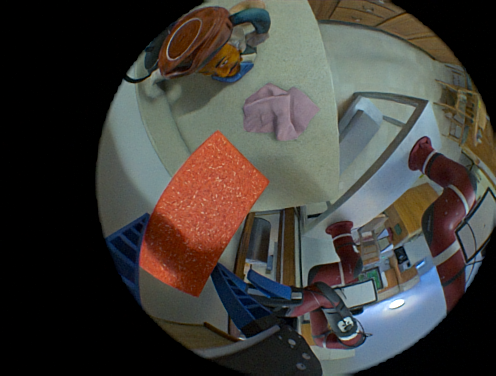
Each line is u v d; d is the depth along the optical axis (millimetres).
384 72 630
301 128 235
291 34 105
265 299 123
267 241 1868
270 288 105
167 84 106
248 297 68
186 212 58
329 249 1455
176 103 155
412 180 492
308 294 229
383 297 1843
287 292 121
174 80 110
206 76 139
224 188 80
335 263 493
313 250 1499
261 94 178
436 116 757
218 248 71
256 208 425
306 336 509
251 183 96
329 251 1432
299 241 1795
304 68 160
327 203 1250
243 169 91
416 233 1143
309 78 174
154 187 139
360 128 846
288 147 275
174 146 195
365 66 636
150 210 117
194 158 64
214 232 71
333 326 168
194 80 135
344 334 130
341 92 849
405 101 339
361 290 382
